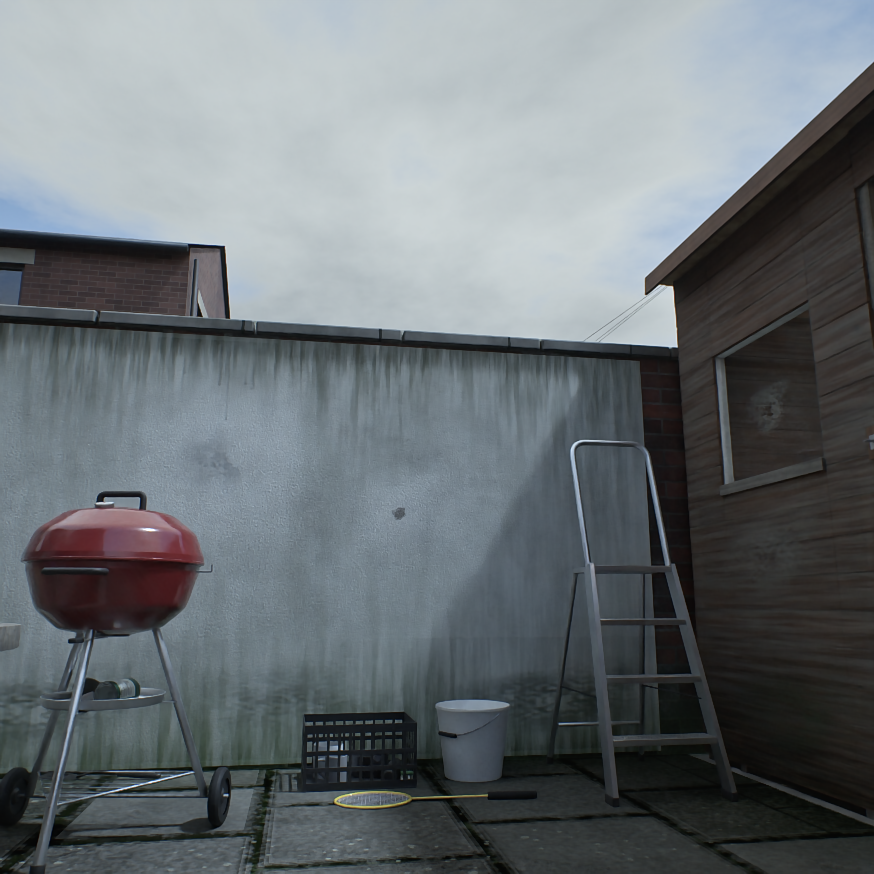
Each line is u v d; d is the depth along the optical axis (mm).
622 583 3451
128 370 3255
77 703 2012
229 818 2338
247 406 3314
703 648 3303
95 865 1914
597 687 2690
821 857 1979
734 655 3068
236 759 3021
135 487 3163
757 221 3024
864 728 2359
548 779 2864
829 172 2612
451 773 2851
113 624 2102
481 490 3423
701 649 3319
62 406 3177
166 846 2065
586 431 3571
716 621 3209
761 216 2999
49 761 2905
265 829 2223
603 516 3500
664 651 3430
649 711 3353
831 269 2583
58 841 2108
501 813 2395
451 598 3301
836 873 1862
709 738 2622
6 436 3115
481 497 3416
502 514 3417
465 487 3413
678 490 3602
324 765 2842
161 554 2124
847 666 2436
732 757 3054
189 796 2279
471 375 3526
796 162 2616
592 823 2286
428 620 3264
